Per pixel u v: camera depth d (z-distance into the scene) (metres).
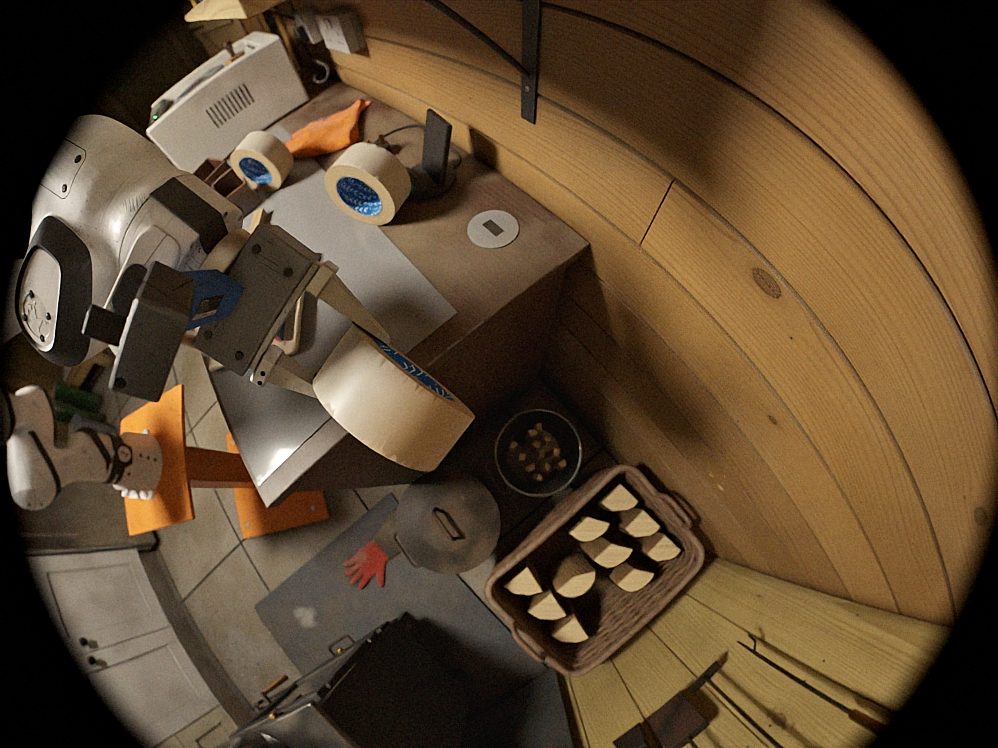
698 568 0.716
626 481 0.891
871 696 0.168
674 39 0.147
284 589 0.964
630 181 0.302
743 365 0.344
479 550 0.770
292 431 0.378
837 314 0.197
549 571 0.936
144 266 0.111
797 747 0.198
